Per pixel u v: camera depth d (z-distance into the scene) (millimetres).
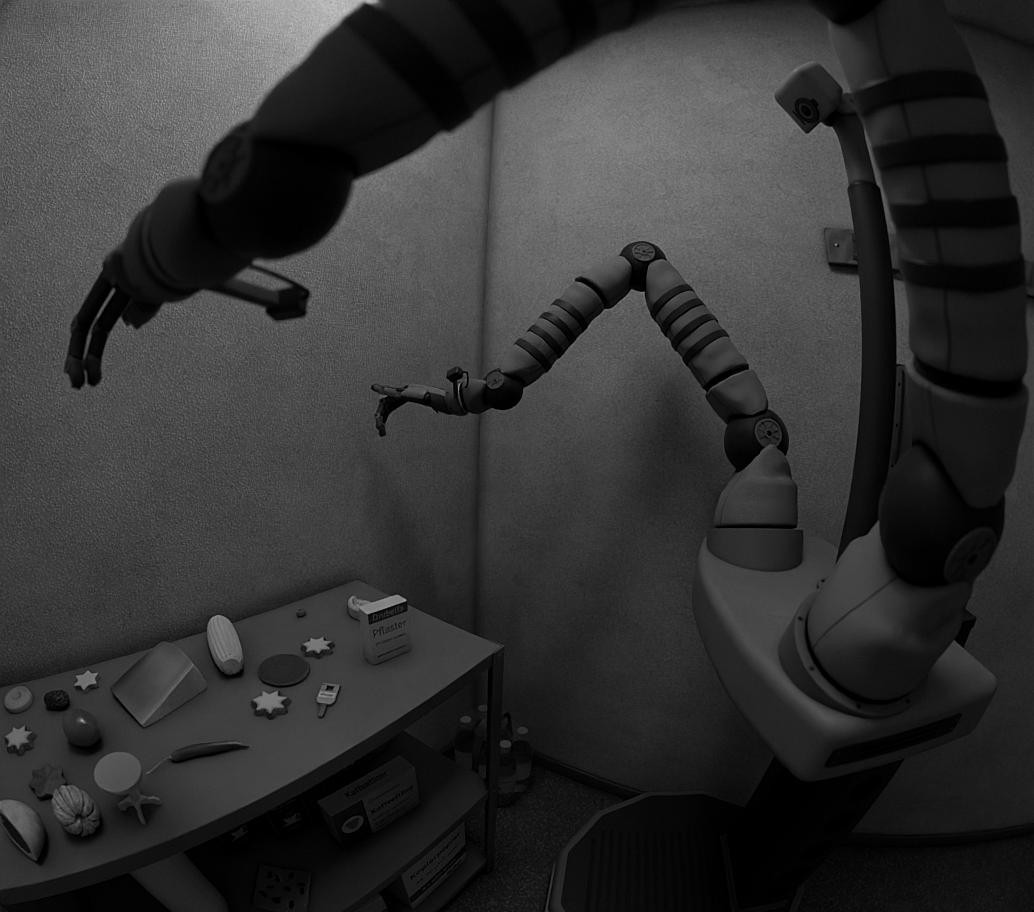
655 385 966
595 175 975
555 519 1153
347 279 824
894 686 209
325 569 859
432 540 1143
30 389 345
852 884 455
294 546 791
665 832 720
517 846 898
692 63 755
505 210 1141
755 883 434
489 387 759
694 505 938
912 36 66
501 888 739
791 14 544
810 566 547
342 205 173
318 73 111
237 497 680
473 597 1329
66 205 328
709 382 692
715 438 897
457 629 736
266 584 737
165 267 156
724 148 775
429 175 957
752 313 815
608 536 1069
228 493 664
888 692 214
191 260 158
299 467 790
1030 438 422
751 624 408
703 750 935
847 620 257
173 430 567
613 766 1103
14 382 320
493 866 809
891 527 226
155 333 517
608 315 1012
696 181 833
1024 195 312
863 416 416
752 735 854
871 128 136
